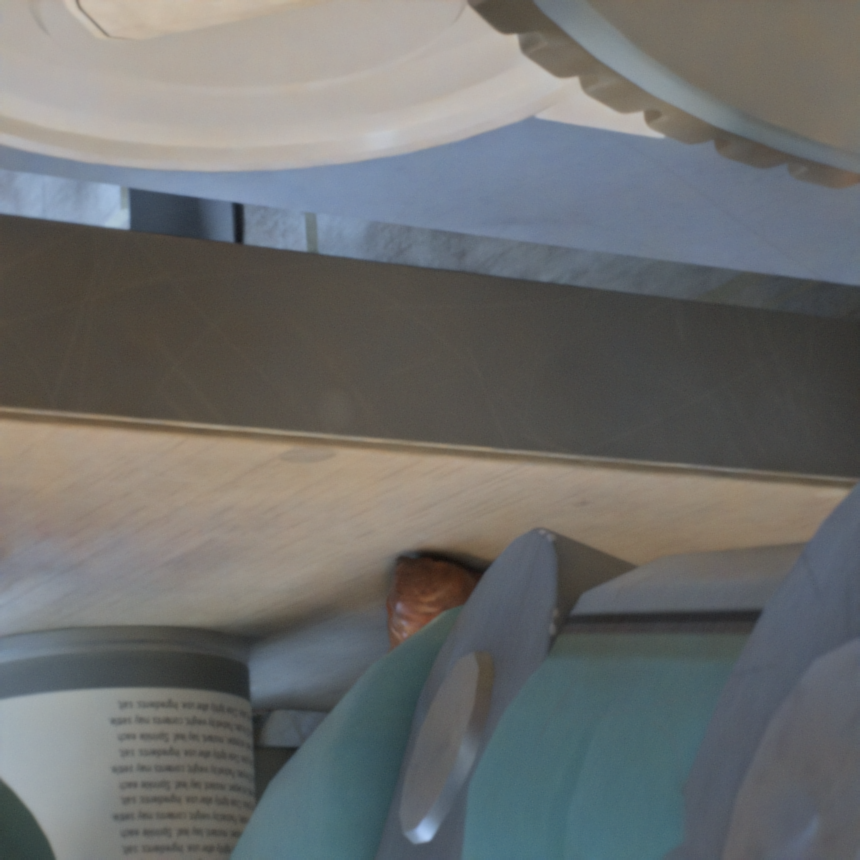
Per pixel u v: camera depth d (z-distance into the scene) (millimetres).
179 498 522
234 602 634
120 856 636
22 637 654
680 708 59
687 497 553
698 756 55
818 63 104
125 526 543
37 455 480
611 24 91
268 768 806
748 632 58
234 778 664
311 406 489
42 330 463
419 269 511
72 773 641
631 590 70
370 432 494
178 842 643
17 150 388
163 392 472
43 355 462
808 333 562
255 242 1096
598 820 60
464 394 508
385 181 412
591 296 533
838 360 564
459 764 77
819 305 734
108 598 618
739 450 542
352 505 539
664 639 64
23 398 457
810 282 744
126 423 469
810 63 104
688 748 57
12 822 109
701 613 62
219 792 657
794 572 54
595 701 66
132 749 645
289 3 270
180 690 656
